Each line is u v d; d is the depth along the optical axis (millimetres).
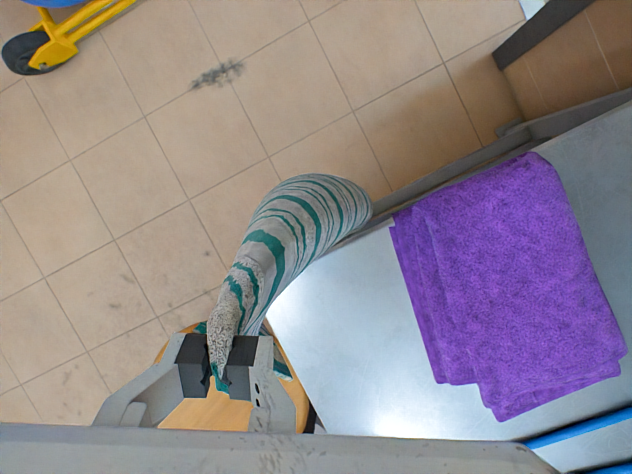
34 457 105
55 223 1463
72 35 1292
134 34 1348
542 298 428
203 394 153
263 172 1371
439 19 1258
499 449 111
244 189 1385
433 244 427
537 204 408
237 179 1382
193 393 152
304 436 113
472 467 106
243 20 1311
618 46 772
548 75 1036
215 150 1376
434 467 106
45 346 1534
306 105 1329
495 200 411
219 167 1382
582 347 431
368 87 1304
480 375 439
